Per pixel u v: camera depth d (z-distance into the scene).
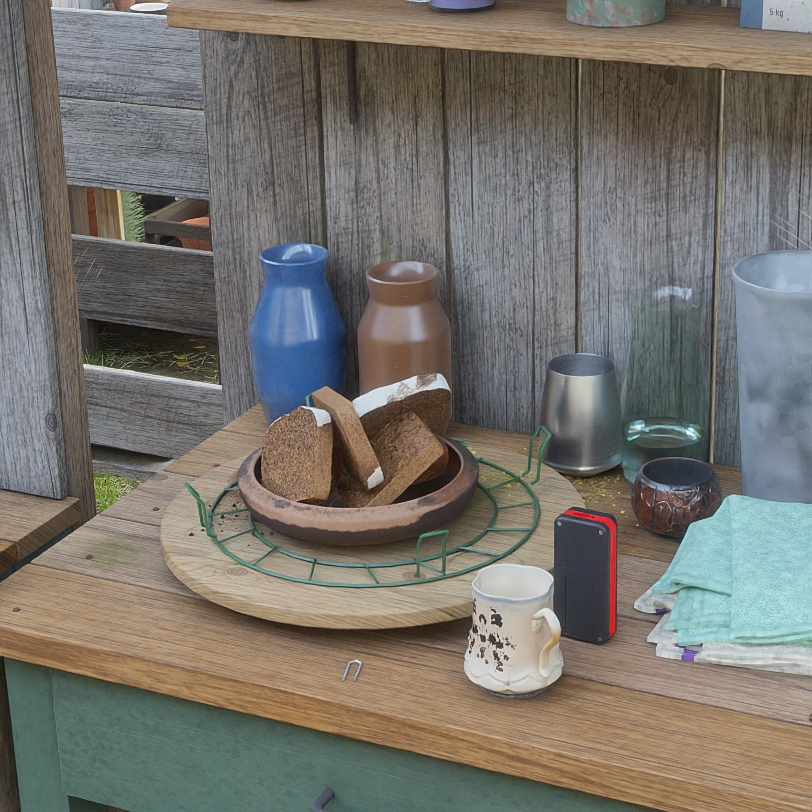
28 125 2.204
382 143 2.254
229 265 2.398
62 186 2.275
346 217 2.307
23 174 2.221
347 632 1.882
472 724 1.728
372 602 1.847
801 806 1.604
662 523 2.018
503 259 2.238
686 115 2.090
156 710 1.899
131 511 2.137
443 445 2.011
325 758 1.829
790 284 2.068
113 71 3.167
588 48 1.928
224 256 2.397
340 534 1.899
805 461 2.021
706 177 2.103
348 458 1.952
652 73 2.090
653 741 1.695
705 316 2.157
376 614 1.831
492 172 2.208
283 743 1.845
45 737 1.997
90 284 3.328
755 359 1.999
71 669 1.894
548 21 1.990
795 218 2.077
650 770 1.655
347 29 2.031
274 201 2.341
